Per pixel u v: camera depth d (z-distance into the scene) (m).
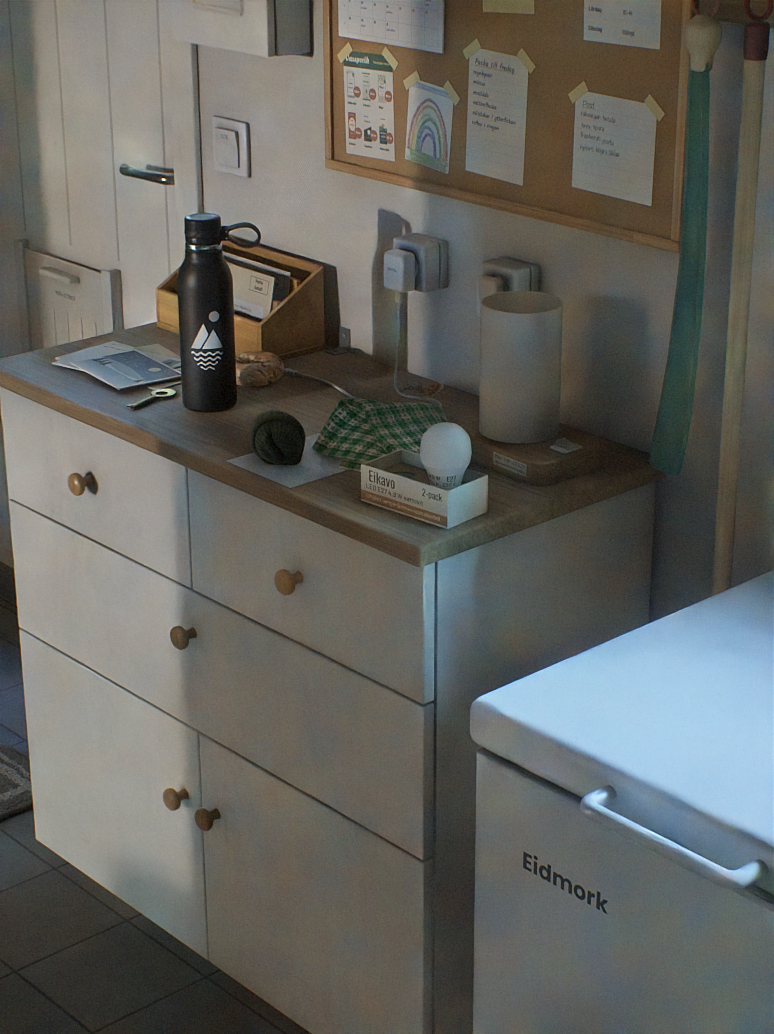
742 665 1.995
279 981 2.731
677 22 2.301
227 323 2.628
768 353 2.340
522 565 2.384
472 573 2.327
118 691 2.857
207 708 2.691
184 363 2.649
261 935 2.736
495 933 1.998
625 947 1.856
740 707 1.911
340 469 2.465
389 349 2.850
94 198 3.519
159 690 2.772
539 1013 1.978
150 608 2.735
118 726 2.883
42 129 3.588
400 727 2.380
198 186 3.077
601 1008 1.905
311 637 2.469
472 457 2.488
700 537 2.495
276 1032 2.825
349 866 2.535
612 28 2.375
